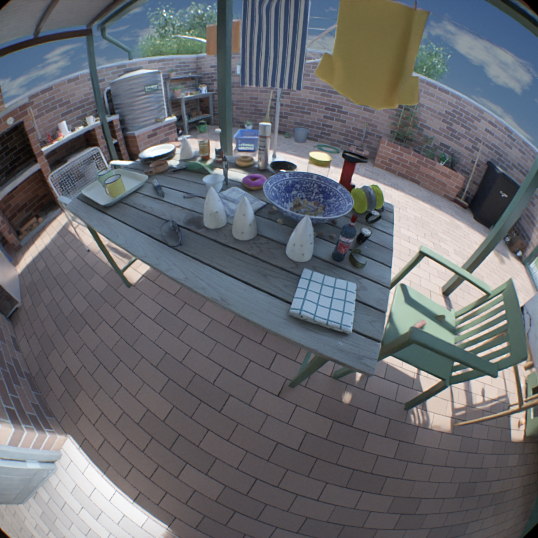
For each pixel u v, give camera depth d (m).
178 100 3.205
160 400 0.903
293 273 0.563
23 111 0.837
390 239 0.678
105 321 1.152
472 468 0.514
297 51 0.808
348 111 2.944
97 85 1.444
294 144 3.424
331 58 0.776
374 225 0.723
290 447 0.802
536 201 1.535
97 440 0.673
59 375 0.848
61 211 1.990
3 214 1.299
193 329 1.190
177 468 0.681
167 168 0.953
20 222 1.675
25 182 1.543
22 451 0.277
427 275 1.562
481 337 0.581
